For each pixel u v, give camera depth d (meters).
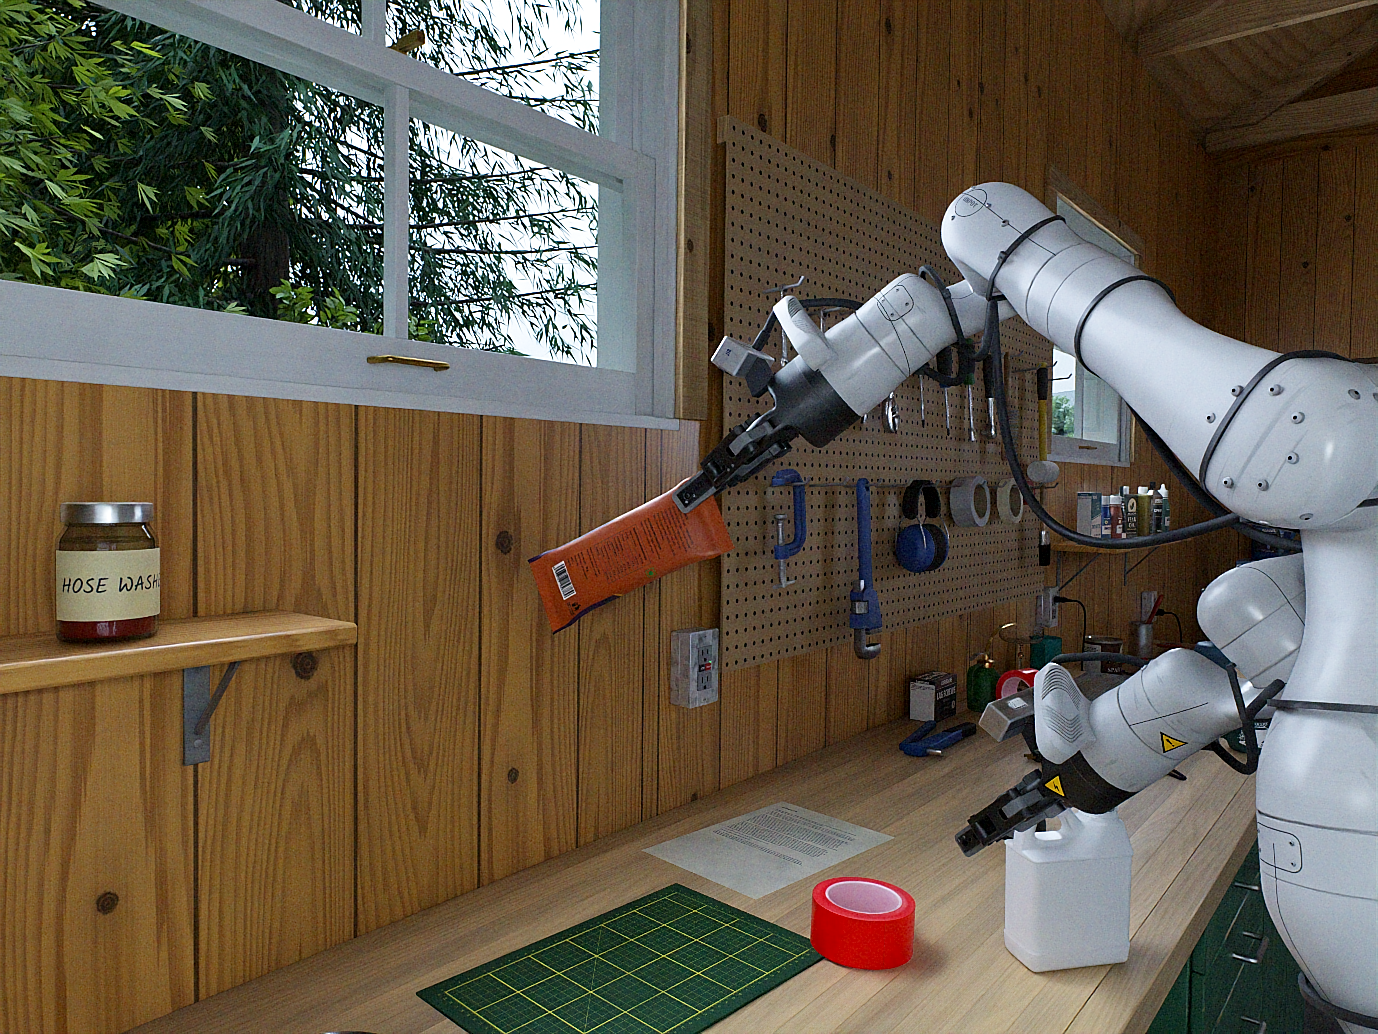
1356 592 0.508
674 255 1.433
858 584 1.749
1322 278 4.347
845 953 0.986
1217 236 4.610
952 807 1.485
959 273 2.187
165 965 0.887
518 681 1.215
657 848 1.303
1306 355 0.488
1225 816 1.459
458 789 1.145
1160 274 3.760
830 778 1.625
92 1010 0.839
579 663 1.299
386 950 1.012
